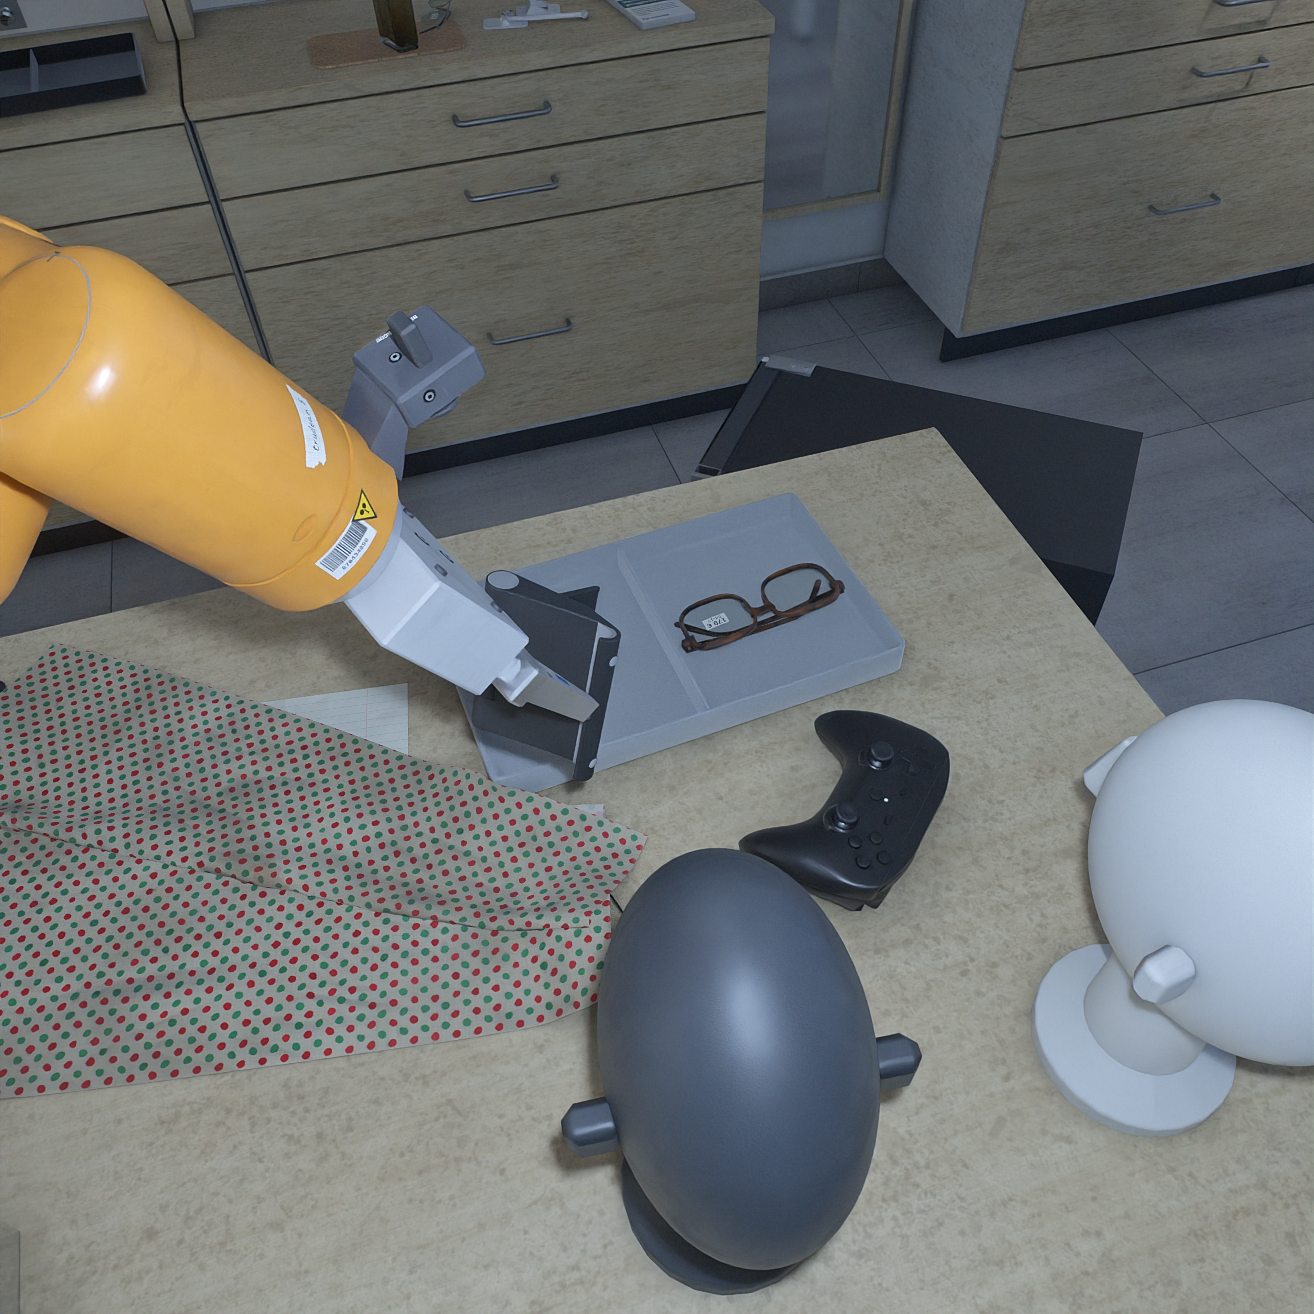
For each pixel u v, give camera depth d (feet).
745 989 1.318
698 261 7.354
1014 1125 2.123
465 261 6.860
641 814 2.608
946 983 2.314
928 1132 2.118
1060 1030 2.175
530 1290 1.957
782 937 1.368
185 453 1.109
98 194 5.960
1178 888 1.625
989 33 7.236
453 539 3.255
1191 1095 2.084
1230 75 7.587
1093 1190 2.043
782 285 9.323
